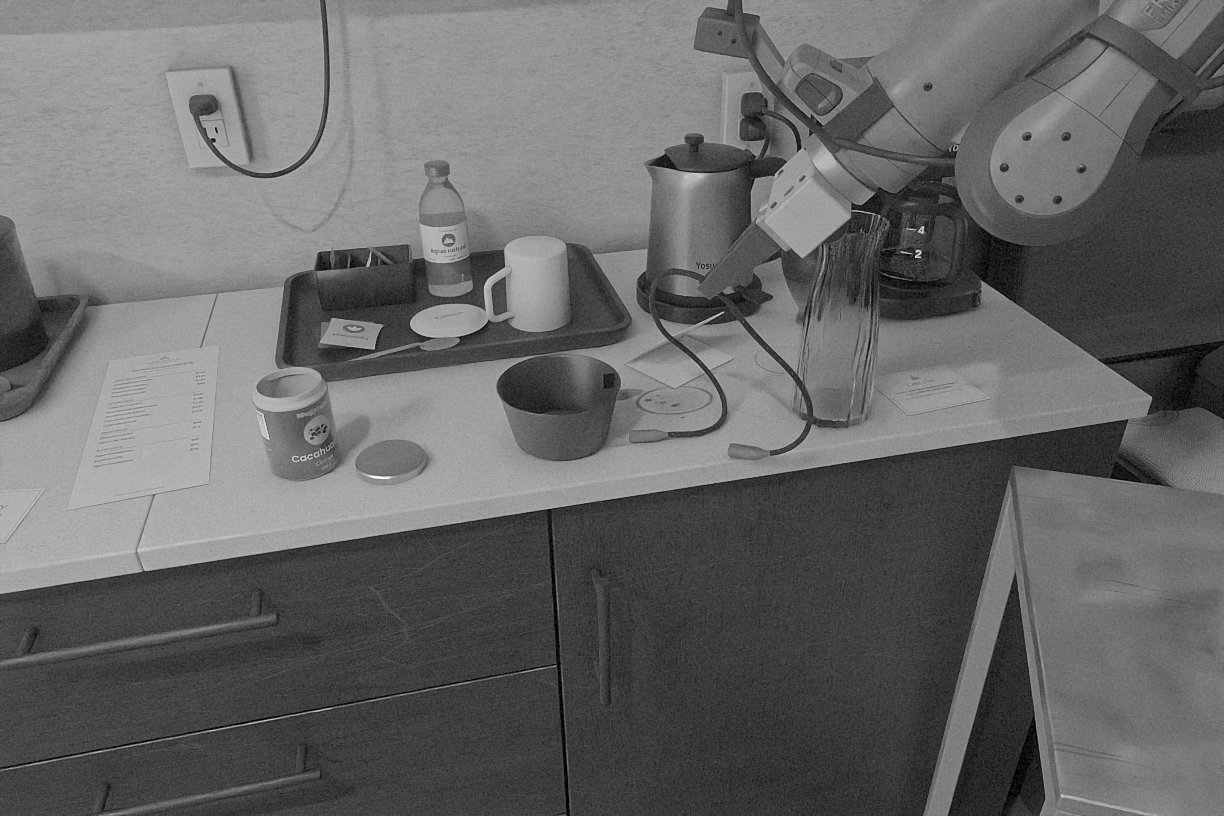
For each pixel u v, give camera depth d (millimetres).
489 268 1281
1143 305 1576
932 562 1040
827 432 921
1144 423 1416
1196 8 510
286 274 1269
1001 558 988
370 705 952
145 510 829
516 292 1096
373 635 905
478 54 1183
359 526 821
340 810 1021
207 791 909
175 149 1157
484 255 1278
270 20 1110
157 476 872
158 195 1180
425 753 1006
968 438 938
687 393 991
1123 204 1492
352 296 1167
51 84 1091
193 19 1091
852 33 1282
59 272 1199
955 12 618
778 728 1127
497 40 1180
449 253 1167
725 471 886
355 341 1078
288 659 896
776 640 1045
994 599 1017
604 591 887
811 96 665
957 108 644
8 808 909
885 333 1105
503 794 1071
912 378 1009
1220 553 833
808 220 693
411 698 960
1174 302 1589
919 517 999
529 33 1185
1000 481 999
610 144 1282
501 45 1184
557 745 1049
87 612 817
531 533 887
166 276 1233
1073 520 877
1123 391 981
